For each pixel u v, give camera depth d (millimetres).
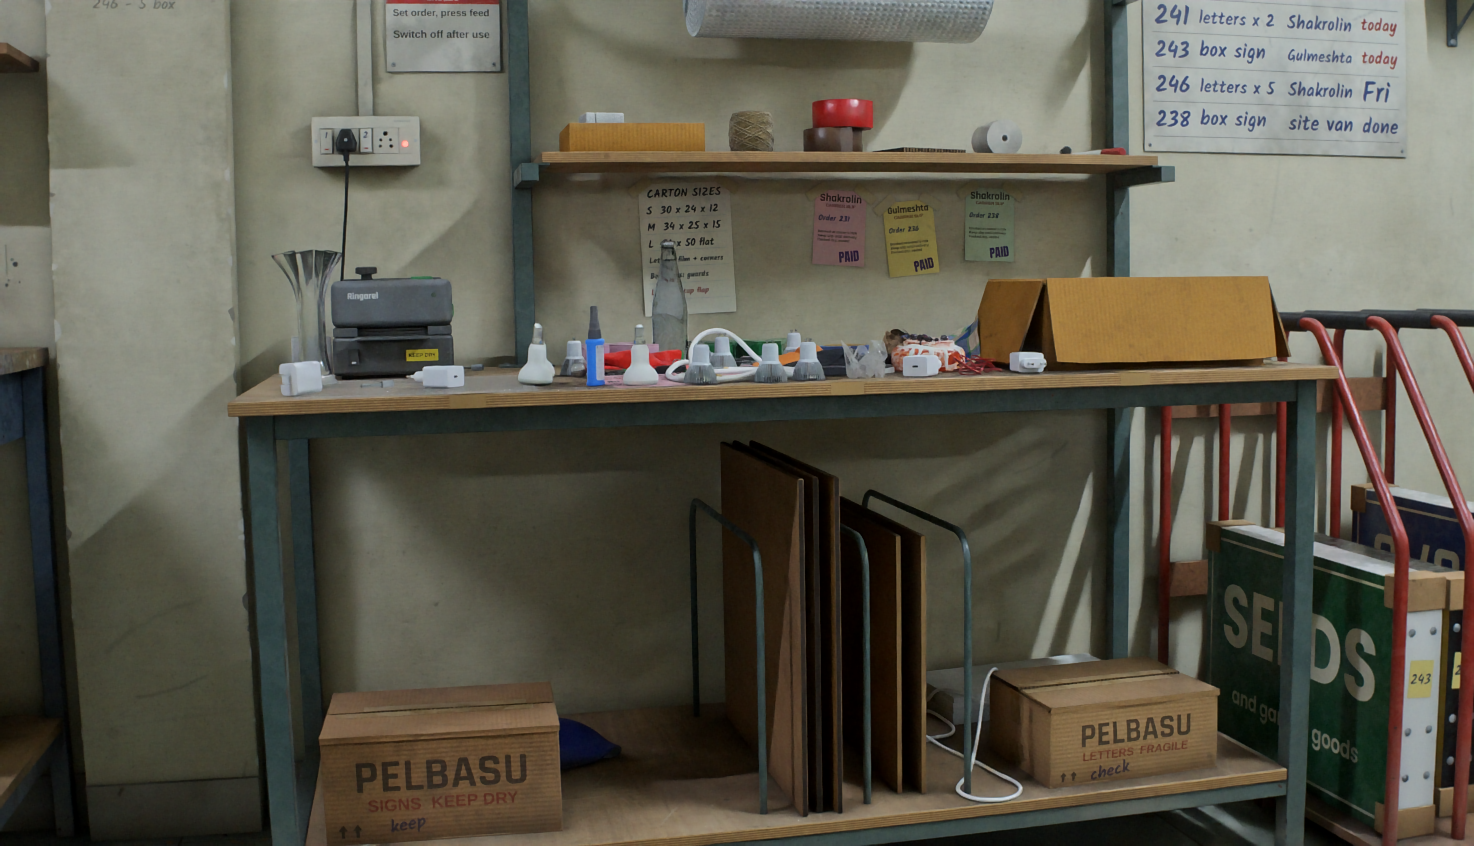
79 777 2613
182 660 2572
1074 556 3019
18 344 2543
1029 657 3015
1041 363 2218
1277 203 3059
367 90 2633
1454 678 2405
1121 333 2276
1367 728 2401
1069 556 3016
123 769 2563
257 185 2613
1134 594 3056
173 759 2581
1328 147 3071
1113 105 2898
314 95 2622
